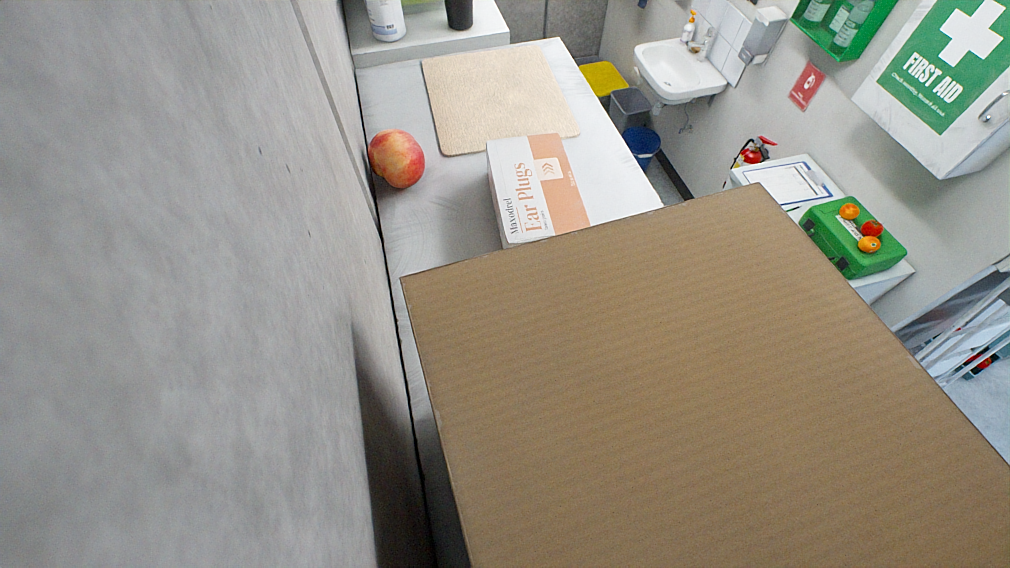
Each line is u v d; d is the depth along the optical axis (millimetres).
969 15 1279
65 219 91
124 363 98
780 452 269
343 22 966
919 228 1700
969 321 1753
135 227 113
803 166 2049
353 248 425
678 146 3085
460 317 319
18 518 69
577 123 830
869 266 1648
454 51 1003
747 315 318
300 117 329
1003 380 2452
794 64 2061
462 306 323
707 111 2714
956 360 2101
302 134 323
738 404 284
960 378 2459
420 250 675
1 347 72
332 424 235
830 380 293
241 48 230
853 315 318
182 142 146
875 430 276
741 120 2460
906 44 1450
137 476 94
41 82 93
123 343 99
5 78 85
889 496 256
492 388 290
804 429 276
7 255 77
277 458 161
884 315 1915
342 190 440
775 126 2246
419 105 859
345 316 324
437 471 509
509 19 3471
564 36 3705
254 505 138
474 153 788
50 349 81
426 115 843
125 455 92
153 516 96
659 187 3229
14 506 68
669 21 2871
